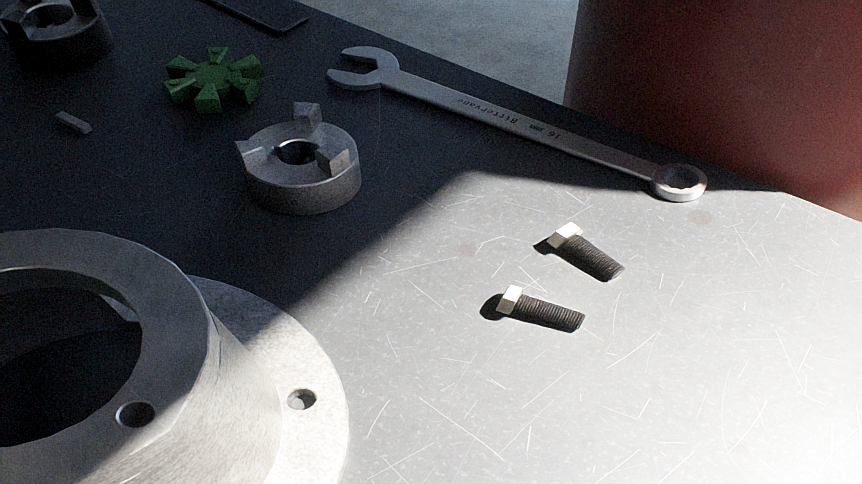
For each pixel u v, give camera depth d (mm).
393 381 436
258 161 480
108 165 528
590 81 568
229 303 454
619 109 548
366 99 557
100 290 365
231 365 360
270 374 429
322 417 414
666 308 457
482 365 440
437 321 456
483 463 409
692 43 464
